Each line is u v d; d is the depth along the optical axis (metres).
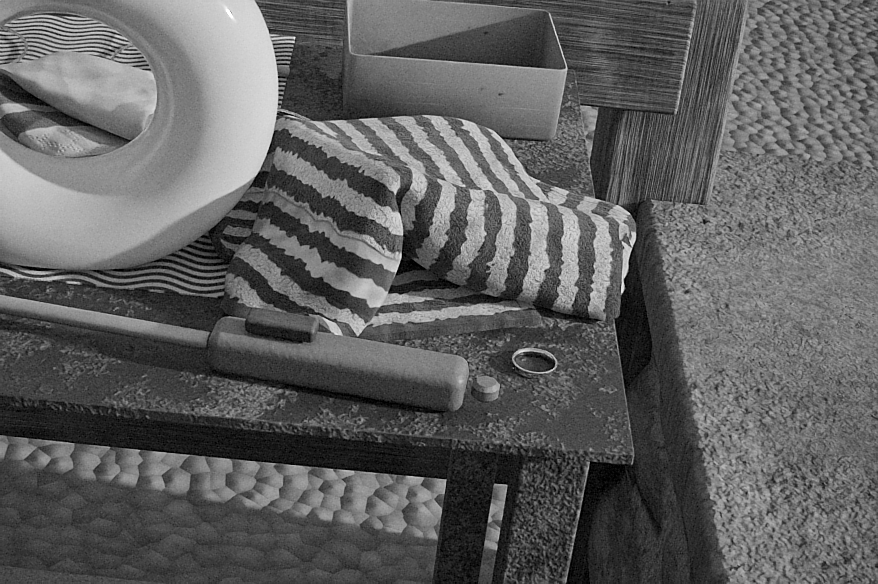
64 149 0.869
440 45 1.023
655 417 1.391
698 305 1.239
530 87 0.945
